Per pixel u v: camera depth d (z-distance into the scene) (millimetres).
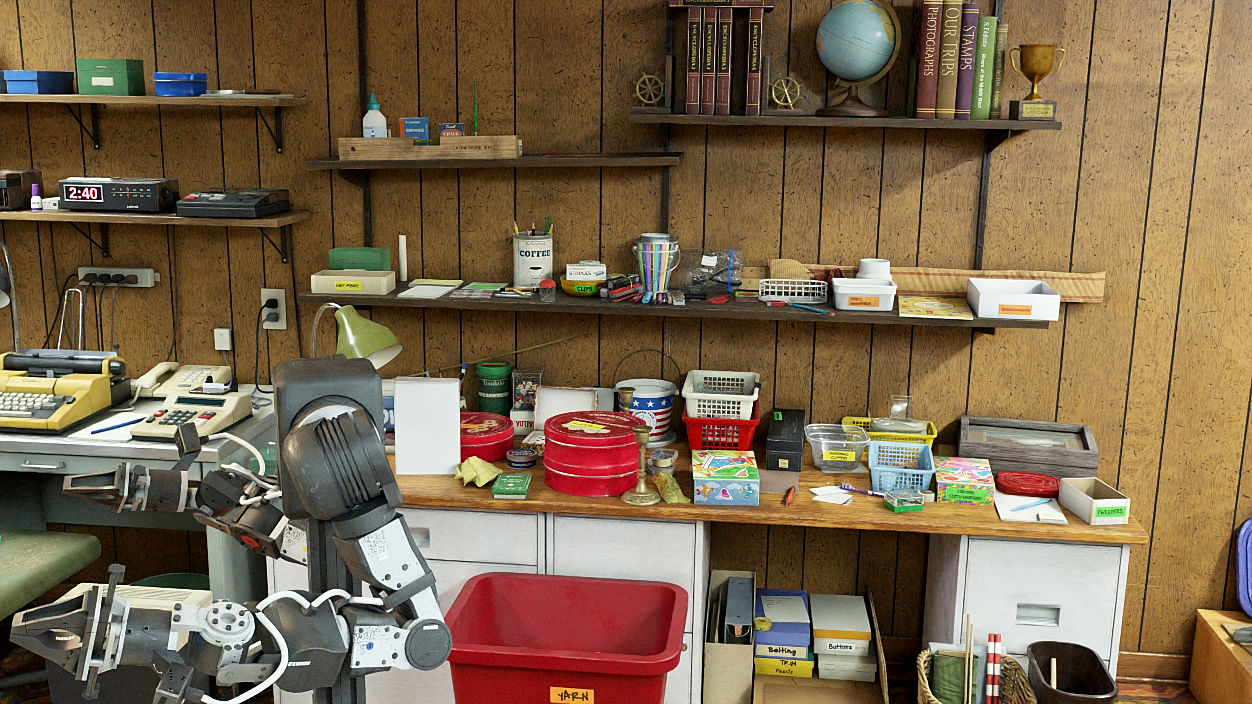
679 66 3152
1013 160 3103
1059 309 3170
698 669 2860
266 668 1248
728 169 3194
